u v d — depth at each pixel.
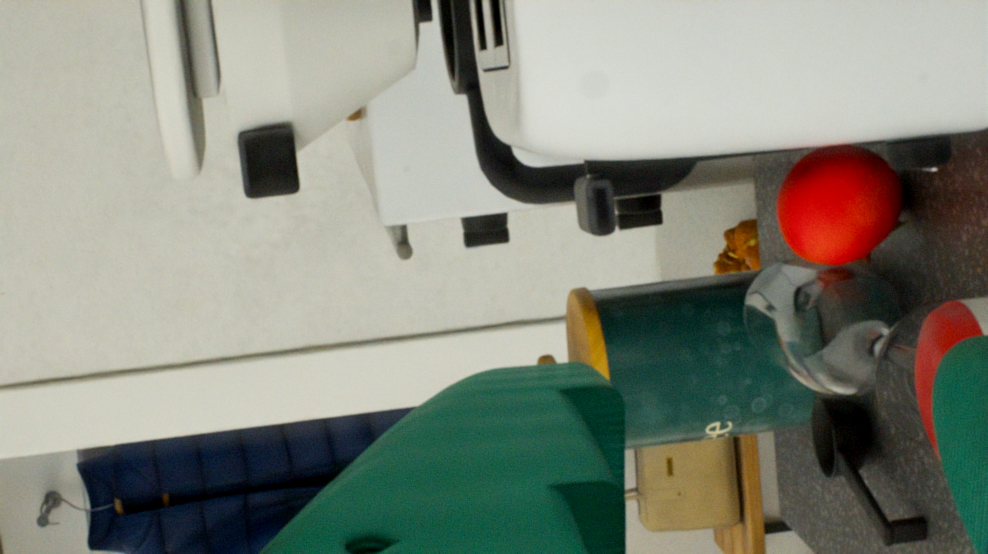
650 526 3.385
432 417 0.072
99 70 1.703
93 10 1.694
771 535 3.714
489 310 1.779
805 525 1.115
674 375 1.038
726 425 1.059
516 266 1.775
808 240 0.848
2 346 1.734
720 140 0.682
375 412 3.439
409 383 1.765
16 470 3.510
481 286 1.774
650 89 0.662
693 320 1.045
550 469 0.067
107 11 1.696
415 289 1.767
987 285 0.771
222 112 1.721
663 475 3.366
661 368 1.037
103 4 1.694
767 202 1.113
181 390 1.742
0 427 1.730
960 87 0.675
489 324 1.781
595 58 0.656
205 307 1.749
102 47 1.700
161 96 0.901
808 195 0.843
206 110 1.719
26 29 1.690
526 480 0.066
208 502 3.436
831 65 0.664
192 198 1.731
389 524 0.063
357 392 1.761
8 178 1.710
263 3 0.914
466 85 0.975
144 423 1.744
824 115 0.676
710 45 0.657
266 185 0.937
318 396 1.758
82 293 1.734
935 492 0.869
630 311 1.049
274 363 1.748
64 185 1.716
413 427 0.071
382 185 1.205
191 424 1.749
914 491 0.900
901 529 0.885
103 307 1.738
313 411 1.759
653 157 0.698
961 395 0.083
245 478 3.437
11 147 1.706
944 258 0.819
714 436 1.069
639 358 1.037
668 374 1.038
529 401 0.074
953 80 0.673
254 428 3.426
